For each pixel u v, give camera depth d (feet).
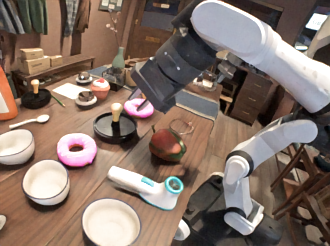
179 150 1.283
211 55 0.851
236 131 7.264
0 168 0.836
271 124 2.156
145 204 1.011
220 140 6.344
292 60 0.576
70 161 1.013
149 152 1.441
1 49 3.600
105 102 1.965
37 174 0.811
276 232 2.115
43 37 4.840
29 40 4.423
